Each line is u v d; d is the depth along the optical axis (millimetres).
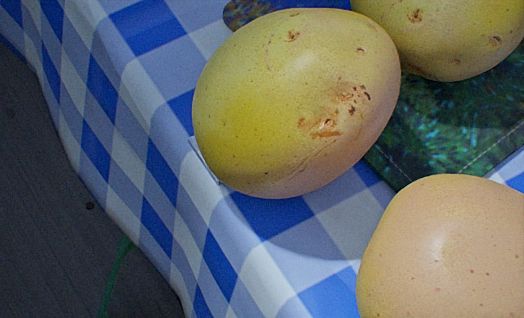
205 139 488
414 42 511
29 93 1412
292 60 463
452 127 543
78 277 1310
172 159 547
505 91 554
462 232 448
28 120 1396
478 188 461
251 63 471
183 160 538
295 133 464
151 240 625
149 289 1309
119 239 1334
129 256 1325
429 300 443
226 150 479
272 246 515
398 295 449
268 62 466
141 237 635
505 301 442
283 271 510
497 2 505
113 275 1035
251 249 516
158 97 546
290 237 518
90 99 603
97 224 1340
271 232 518
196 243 564
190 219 559
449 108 548
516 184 536
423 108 547
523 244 449
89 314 1291
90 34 572
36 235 1329
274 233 518
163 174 565
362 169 535
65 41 603
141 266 1320
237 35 491
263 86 464
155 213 600
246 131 469
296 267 511
